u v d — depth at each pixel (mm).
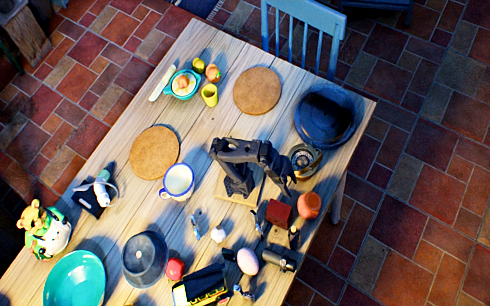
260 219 1409
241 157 1220
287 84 1640
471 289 1952
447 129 2325
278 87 1624
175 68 1732
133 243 1298
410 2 2528
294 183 1450
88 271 1394
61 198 1552
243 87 1647
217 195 1451
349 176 2280
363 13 2773
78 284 1390
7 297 1412
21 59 3023
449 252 2037
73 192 1556
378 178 2252
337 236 2144
